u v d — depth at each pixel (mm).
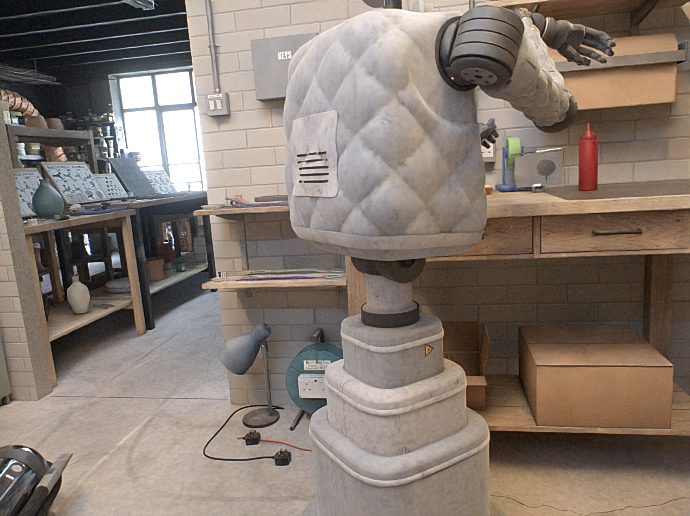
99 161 9320
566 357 1619
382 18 867
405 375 1069
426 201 911
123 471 1882
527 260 2024
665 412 1539
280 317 2248
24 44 7311
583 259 1987
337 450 1086
